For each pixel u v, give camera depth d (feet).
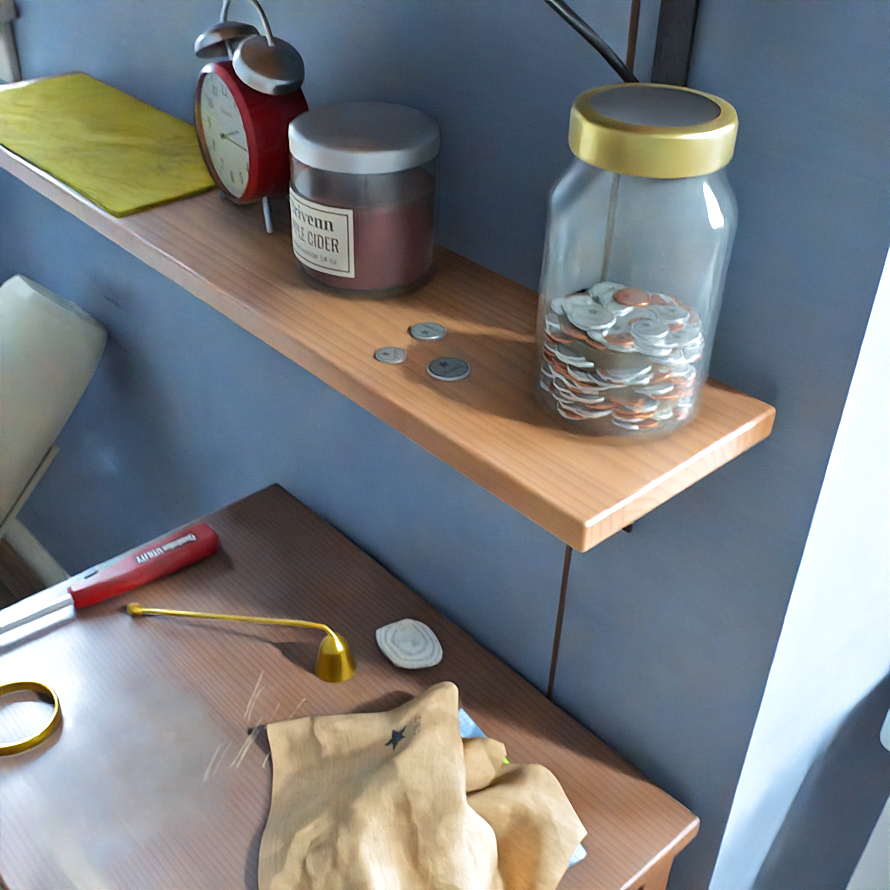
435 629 3.004
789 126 1.744
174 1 3.023
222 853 2.407
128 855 2.398
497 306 2.212
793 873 3.276
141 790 2.541
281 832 2.394
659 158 1.528
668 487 1.760
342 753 2.547
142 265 3.850
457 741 2.460
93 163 2.815
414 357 2.033
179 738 2.670
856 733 3.020
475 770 2.488
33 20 3.775
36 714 2.723
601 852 2.430
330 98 2.644
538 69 2.103
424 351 2.052
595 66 1.995
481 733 2.699
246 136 2.316
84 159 2.838
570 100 2.071
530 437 1.819
